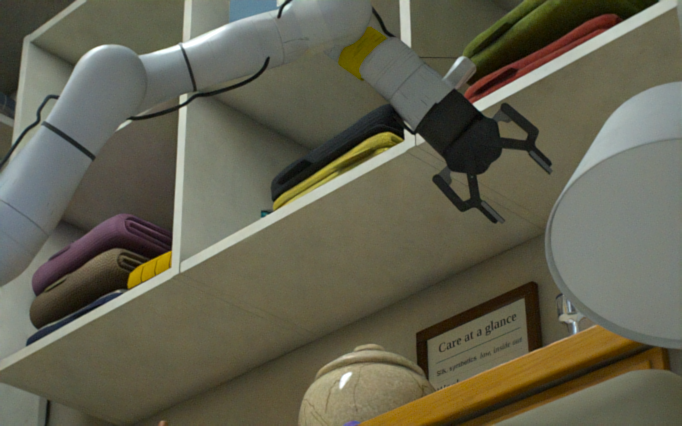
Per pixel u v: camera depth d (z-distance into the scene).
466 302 2.563
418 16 2.420
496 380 1.685
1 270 1.932
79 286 2.829
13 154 3.130
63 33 3.237
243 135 2.830
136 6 3.168
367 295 2.658
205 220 2.679
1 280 1.939
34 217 1.945
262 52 2.061
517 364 1.673
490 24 2.564
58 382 2.920
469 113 2.078
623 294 1.166
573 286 1.168
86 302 2.856
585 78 2.157
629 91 2.183
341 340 2.743
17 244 1.938
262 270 2.584
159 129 2.887
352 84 2.779
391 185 2.376
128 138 2.909
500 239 2.510
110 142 2.920
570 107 2.213
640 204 1.106
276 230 2.480
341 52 2.125
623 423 0.672
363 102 2.824
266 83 2.774
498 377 1.685
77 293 2.838
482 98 2.226
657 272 1.147
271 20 2.070
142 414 3.040
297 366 2.801
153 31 3.235
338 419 2.116
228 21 2.918
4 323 2.949
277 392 2.814
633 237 1.128
